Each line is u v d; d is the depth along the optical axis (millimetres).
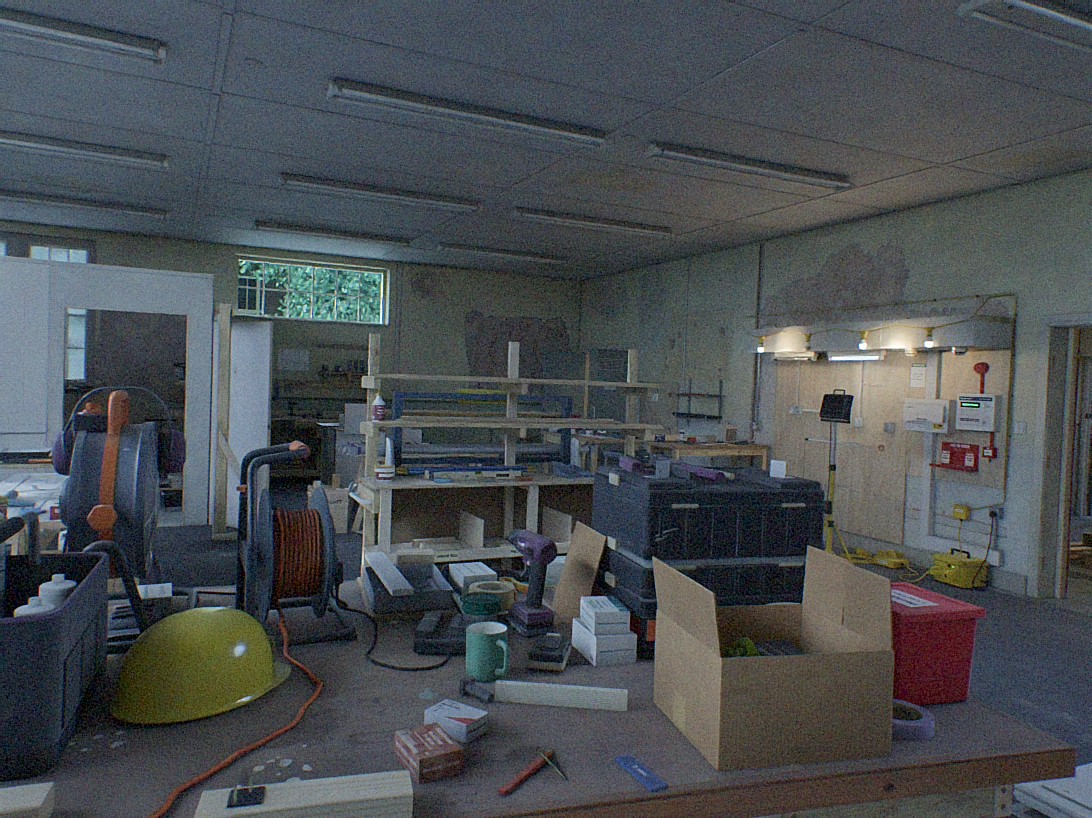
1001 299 6406
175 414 8586
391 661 1594
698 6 3536
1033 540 6124
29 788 1019
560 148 5722
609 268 11569
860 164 5886
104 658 1474
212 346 8023
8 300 6978
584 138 5175
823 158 5761
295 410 11098
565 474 5139
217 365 7047
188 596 1918
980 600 5967
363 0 3598
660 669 1412
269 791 1021
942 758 1270
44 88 4956
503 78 4443
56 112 5413
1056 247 6030
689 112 4873
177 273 7525
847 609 1367
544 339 12730
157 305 7469
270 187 7285
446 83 4552
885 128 5077
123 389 1760
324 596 1679
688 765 1207
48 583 1272
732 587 1708
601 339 12325
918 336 6565
